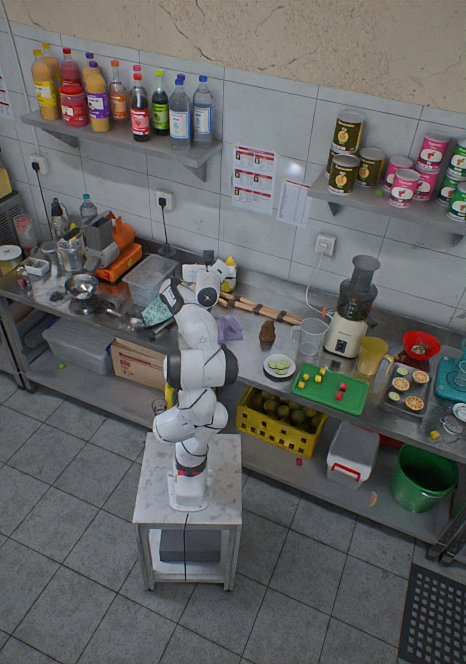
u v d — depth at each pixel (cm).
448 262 208.5
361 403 198.4
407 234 208.1
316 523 244.3
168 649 199.4
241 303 240.1
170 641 201.5
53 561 221.8
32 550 224.8
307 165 207.0
